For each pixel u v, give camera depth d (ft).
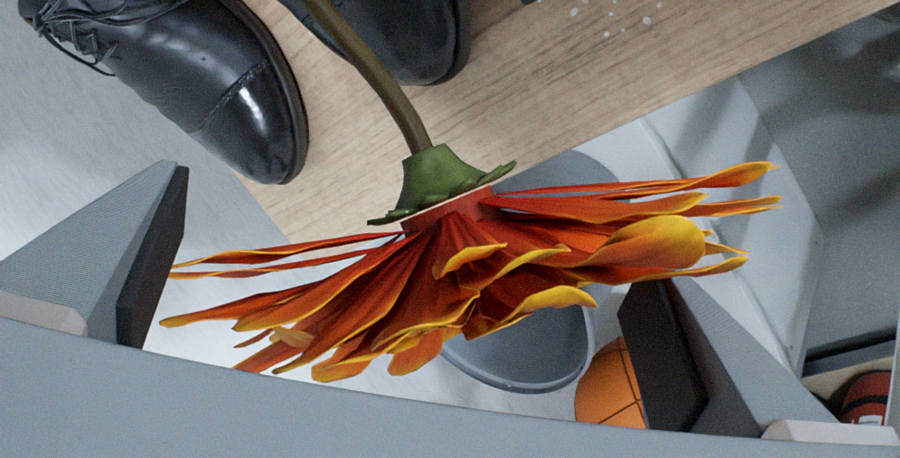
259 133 1.471
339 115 1.488
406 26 1.137
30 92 2.594
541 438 0.169
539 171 3.155
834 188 4.106
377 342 0.292
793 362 3.571
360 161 1.535
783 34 0.958
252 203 3.125
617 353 3.230
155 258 0.317
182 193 0.358
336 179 1.603
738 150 3.753
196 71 1.410
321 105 1.496
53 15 1.283
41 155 2.573
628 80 1.134
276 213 1.781
